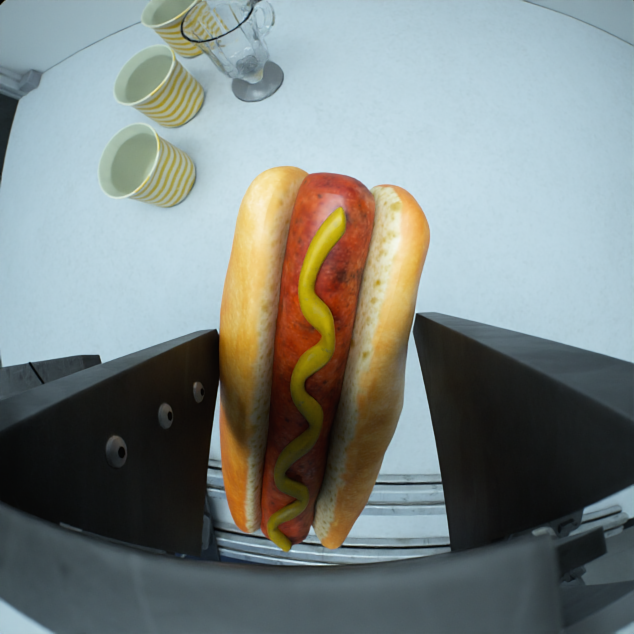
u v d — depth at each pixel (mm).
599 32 266
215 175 387
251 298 88
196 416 90
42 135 415
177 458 75
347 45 342
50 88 401
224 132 378
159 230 406
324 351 88
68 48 362
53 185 422
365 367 92
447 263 368
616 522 335
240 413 102
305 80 356
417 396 392
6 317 474
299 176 87
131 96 316
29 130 418
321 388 98
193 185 392
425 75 336
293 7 339
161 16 297
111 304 430
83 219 421
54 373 78
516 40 304
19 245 448
